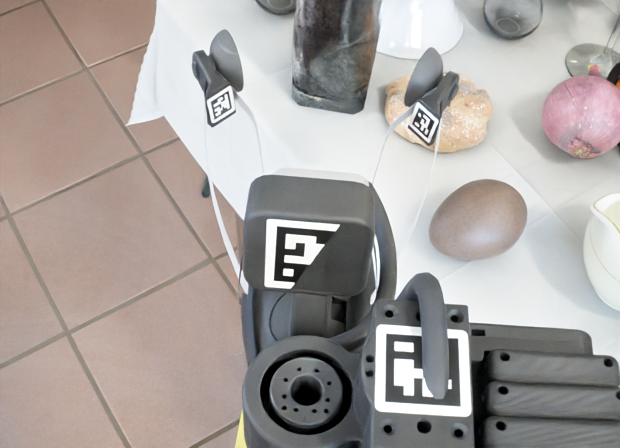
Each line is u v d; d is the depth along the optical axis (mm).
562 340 269
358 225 313
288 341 277
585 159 677
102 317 1404
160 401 1316
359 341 333
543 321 580
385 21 727
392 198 640
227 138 756
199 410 1311
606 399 249
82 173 1590
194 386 1336
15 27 1844
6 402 1295
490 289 594
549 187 656
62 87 1732
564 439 238
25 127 1657
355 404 261
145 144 1644
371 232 316
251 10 767
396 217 629
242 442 338
